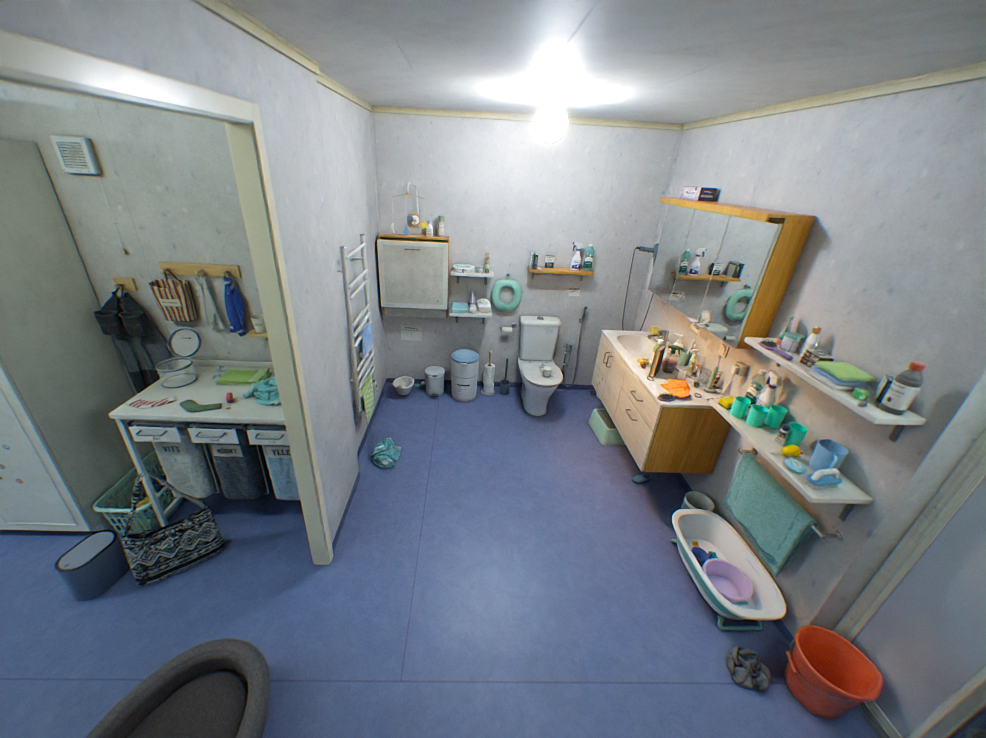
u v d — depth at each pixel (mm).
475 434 3419
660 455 2560
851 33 1120
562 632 1984
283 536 2406
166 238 2131
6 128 1895
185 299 2206
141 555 2053
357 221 2820
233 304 2240
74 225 2094
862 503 1614
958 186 1366
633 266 3649
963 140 1357
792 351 1931
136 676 1731
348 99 2508
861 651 1774
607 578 2261
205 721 1488
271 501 2645
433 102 2762
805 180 1989
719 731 1658
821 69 1481
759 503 2076
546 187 3339
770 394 2066
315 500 2033
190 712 1510
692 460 2583
